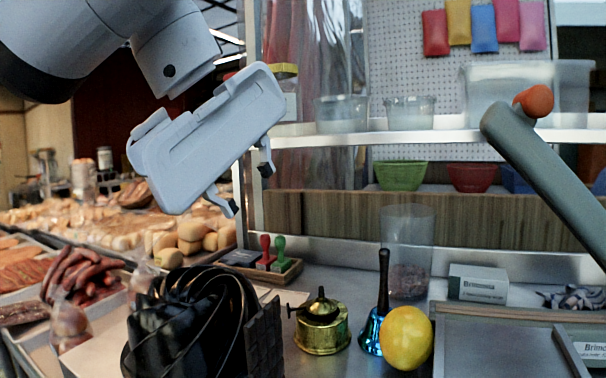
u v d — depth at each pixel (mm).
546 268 527
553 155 298
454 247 619
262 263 705
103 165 4413
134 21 213
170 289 469
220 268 507
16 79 182
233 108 349
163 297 425
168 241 1293
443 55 1503
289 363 413
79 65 210
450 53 1484
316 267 746
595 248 285
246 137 358
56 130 4589
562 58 3992
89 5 181
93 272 1019
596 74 3633
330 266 746
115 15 196
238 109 353
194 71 299
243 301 423
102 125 4693
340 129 700
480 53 1414
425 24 1482
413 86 1600
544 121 504
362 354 420
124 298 1009
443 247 626
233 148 346
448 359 301
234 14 4418
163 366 357
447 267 624
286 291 627
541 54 1271
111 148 4877
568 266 505
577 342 297
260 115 371
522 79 1336
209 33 306
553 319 326
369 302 564
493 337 321
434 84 1547
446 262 624
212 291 473
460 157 1537
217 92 363
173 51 276
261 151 398
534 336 306
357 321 505
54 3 169
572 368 240
